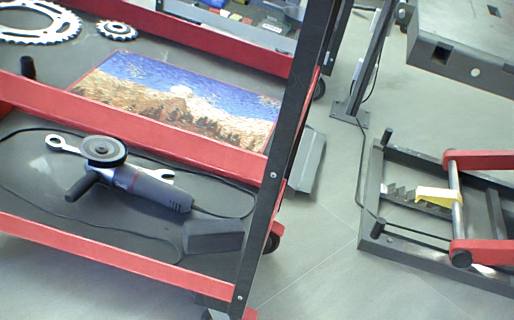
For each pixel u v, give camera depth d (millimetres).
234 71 1097
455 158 1954
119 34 1057
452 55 1085
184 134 803
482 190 2036
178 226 1166
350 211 1716
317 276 1452
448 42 1091
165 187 1172
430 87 2690
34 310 1139
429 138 2260
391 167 1994
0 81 797
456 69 1103
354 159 1964
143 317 1201
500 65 1083
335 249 1556
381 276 1523
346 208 1723
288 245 1514
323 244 1558
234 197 1294
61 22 1038
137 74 972
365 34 3017
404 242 1586
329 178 1826
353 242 1603
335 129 2095
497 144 2401
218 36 1105
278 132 767
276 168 810
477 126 2489
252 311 1152
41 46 963
